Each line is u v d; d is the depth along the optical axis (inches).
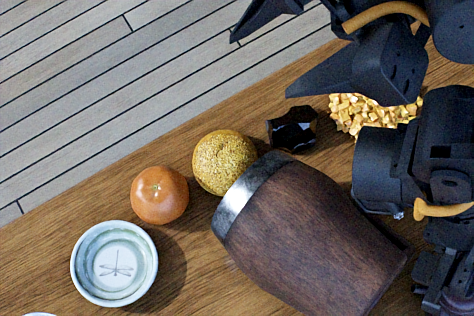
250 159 43.55
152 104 83.70
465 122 29.16
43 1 88.38
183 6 86.85
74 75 85.36
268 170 39.31
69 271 43.53
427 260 36.08
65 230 44.23
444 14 25.70
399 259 38.27
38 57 86.34
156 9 86.99
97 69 85.37
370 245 38.21
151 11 86.96
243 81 83.73
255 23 30.04
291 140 43.78
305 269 37.91
